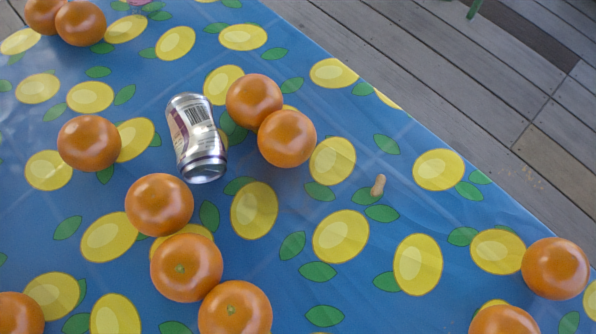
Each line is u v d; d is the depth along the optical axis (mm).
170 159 475
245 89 440
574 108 1435
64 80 528
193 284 349
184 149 428
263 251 427
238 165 474
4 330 316
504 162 1314
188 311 396
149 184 384
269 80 456
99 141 417
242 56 554
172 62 546
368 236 438
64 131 410
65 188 453
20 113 501
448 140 1347
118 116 502
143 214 374
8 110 503
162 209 377
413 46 1546
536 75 1504
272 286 410
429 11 1650
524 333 326
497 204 459
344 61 1496
